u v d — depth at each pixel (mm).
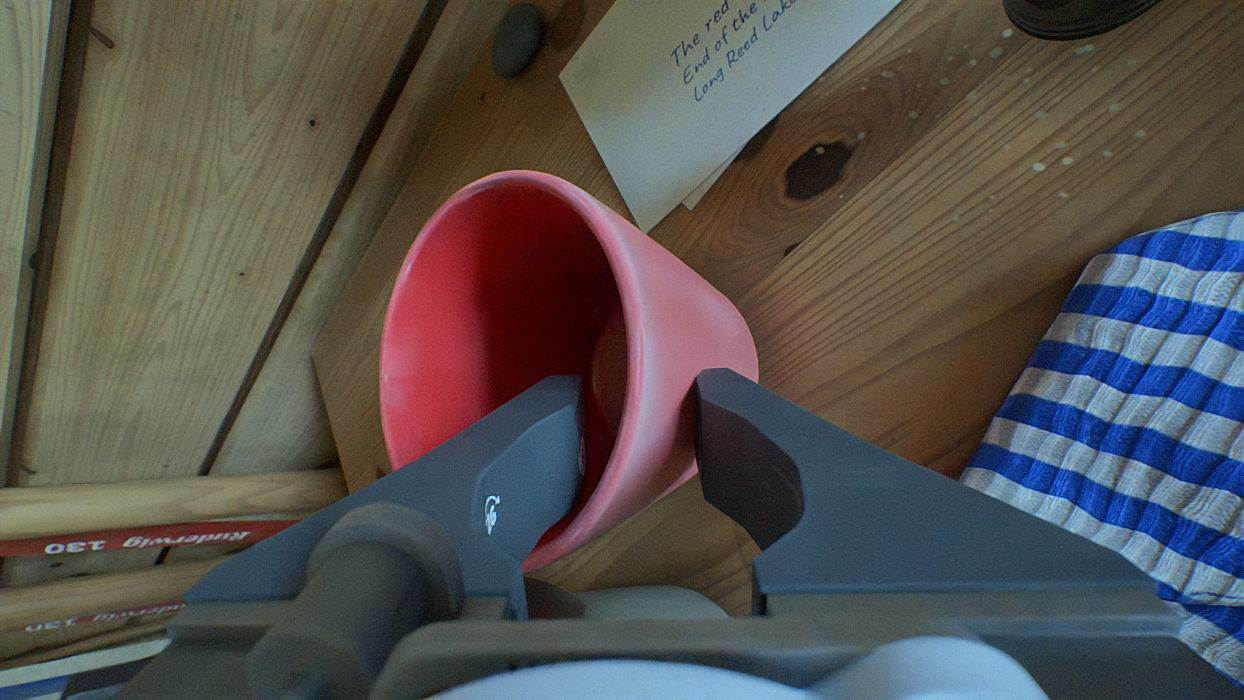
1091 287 128
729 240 201
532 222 162
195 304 386
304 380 509
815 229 180
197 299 383
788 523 91
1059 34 124
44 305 353
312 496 495
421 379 181
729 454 111
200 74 275
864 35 173
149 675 57
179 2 248
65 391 395
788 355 184
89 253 322
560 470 117
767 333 189
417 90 334
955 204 154
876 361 166
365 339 388
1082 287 130
